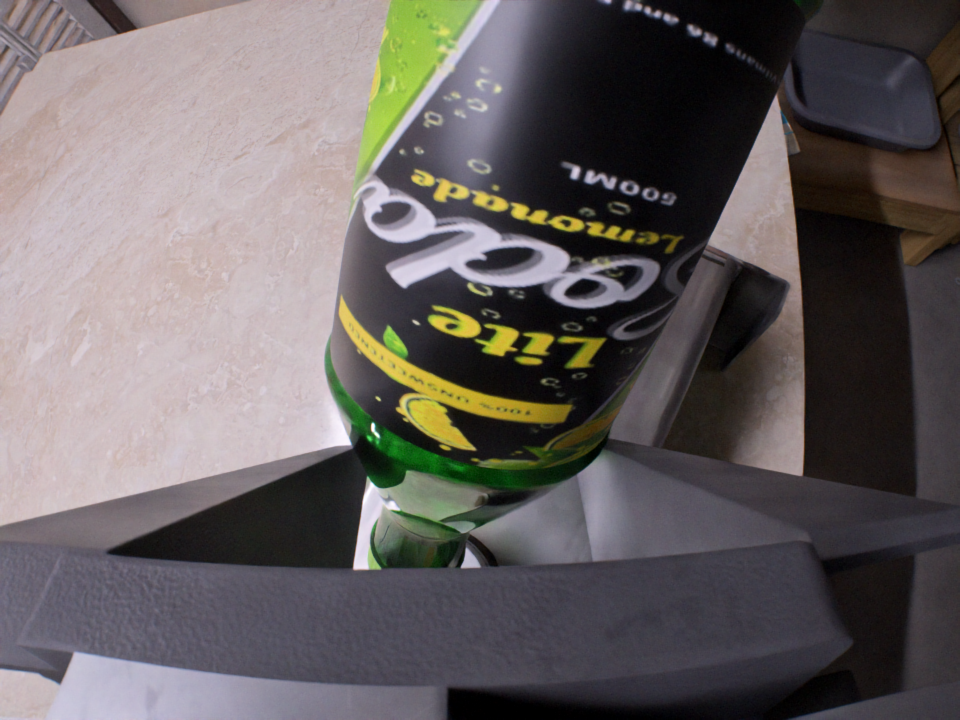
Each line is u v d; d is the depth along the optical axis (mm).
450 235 67
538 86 54
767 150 392
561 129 57
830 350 1105
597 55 51
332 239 432
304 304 420
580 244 65
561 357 76
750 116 61
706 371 355
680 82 53
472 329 74
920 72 882
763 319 272
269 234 445
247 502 63
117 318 454
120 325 451
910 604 927
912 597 930
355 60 490
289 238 440
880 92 968
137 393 427
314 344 408
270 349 414
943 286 1088
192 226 465
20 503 423
